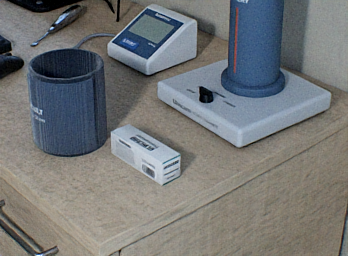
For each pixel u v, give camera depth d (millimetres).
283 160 1179
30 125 1250
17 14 1716
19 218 1202
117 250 992
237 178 1113
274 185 1197
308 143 1212
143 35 1448
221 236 1149
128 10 1724
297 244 1321
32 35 1601
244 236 1193
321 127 1225
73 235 1015
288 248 1304
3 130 1236
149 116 1271
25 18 1692
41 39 1569
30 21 1675
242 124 1160
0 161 1149
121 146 1137
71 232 1017
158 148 1100
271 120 1181
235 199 1138
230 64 1258
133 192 1070
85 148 1154
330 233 1394
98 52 1514
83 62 1203
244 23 1200
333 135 1267
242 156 1151
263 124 1172
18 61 1424
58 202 1050
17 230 1226
